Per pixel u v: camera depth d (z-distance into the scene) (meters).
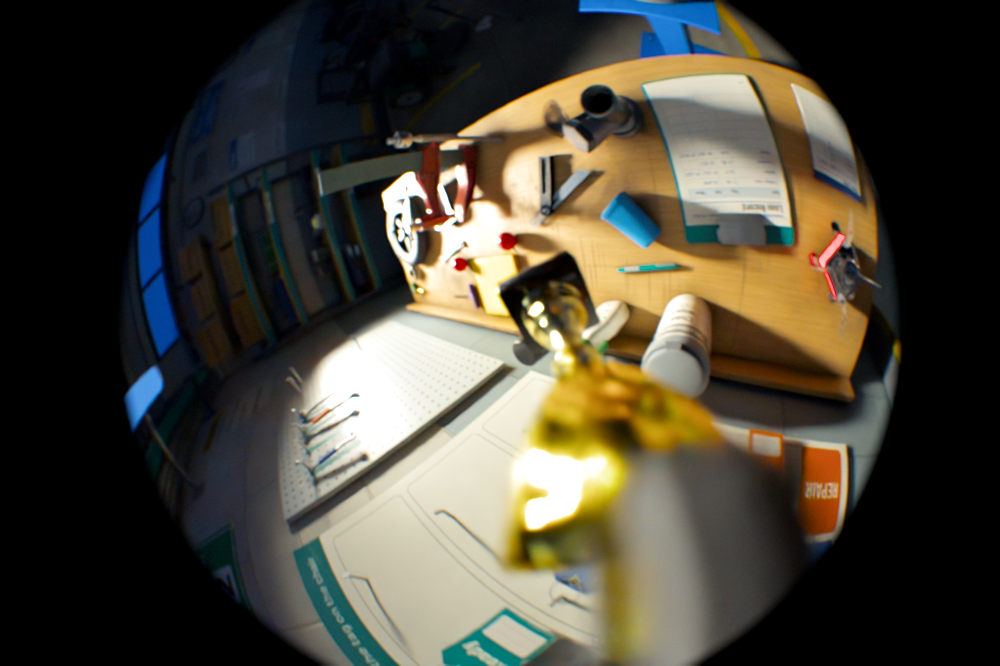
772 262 0.244
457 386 0.548
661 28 0.190
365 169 0.383
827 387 0.158
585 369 0.110
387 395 0.565
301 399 0.613
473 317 0.866
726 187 0.252
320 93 0.826
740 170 0.216
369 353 0.829
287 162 1.095
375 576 0.165
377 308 1.512
